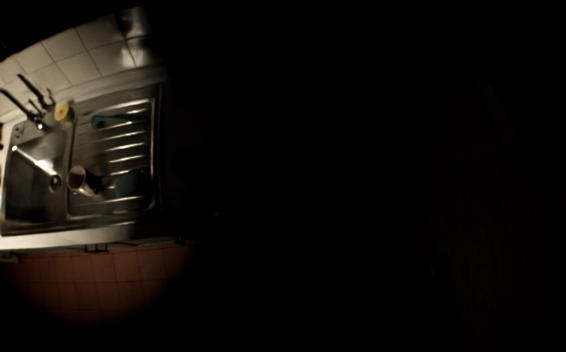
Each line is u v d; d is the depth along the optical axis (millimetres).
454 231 608
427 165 695
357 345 1308
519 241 387
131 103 757
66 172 635
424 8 379
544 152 312
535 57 280
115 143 710
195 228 693
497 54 374
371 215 1079
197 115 791
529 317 324
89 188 576
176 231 678
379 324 1053
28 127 626
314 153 834
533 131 333
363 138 891
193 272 1459
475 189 523
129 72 734
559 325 233
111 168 686
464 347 521
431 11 386
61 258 1239
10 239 501
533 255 344
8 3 125
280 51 874
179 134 761
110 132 715
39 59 474
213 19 652
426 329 632
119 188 645
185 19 616
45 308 1075
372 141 728
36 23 196
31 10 169
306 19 729
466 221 561
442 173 635
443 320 634
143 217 664
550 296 279
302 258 1623
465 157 541
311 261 1628
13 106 568
